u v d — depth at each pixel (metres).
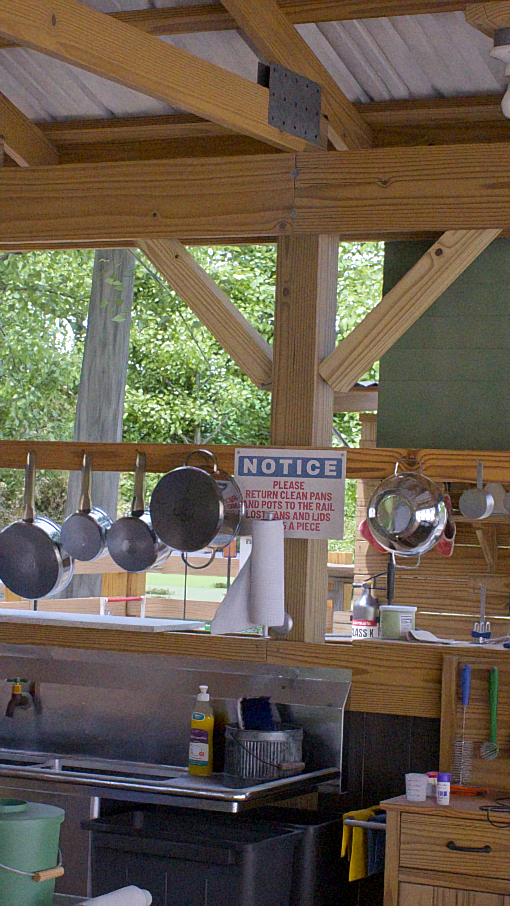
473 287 5.820
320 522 5.754
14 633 6.204
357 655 5.687
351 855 5.280
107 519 6.088
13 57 6.345
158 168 6.042
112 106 6.532
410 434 5.883
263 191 5.880
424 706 5.590
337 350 5.823
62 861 5.413
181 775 5.777
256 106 5.568
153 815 5.475
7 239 6.274
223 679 5.856
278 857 5.161
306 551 5.813
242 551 14.839
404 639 5.746
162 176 6.034
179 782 5.664
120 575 15.318
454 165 5.615
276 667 5.796
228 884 5.064
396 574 8.456
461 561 8.329
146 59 5.020
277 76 5.678
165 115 6.517
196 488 5.797
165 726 5.894
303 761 5.691
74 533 6.081
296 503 5.790
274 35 5.658
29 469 6.182
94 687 6.008
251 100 5.540
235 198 5.920
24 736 6.111
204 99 5.296
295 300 5.862
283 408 5.865
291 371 5.858
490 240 5.706
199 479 5.793
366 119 6.224
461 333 5.829
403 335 5.910
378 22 5.746
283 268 5.883
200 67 5.273
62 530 6.098
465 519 8.074
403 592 8.439
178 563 15.223
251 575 5.745
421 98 6.118
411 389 5.888
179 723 5.874
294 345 5.857
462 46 5.788
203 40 6.030
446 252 5.684
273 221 5.861
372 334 5.776
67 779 5.326
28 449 6.173
